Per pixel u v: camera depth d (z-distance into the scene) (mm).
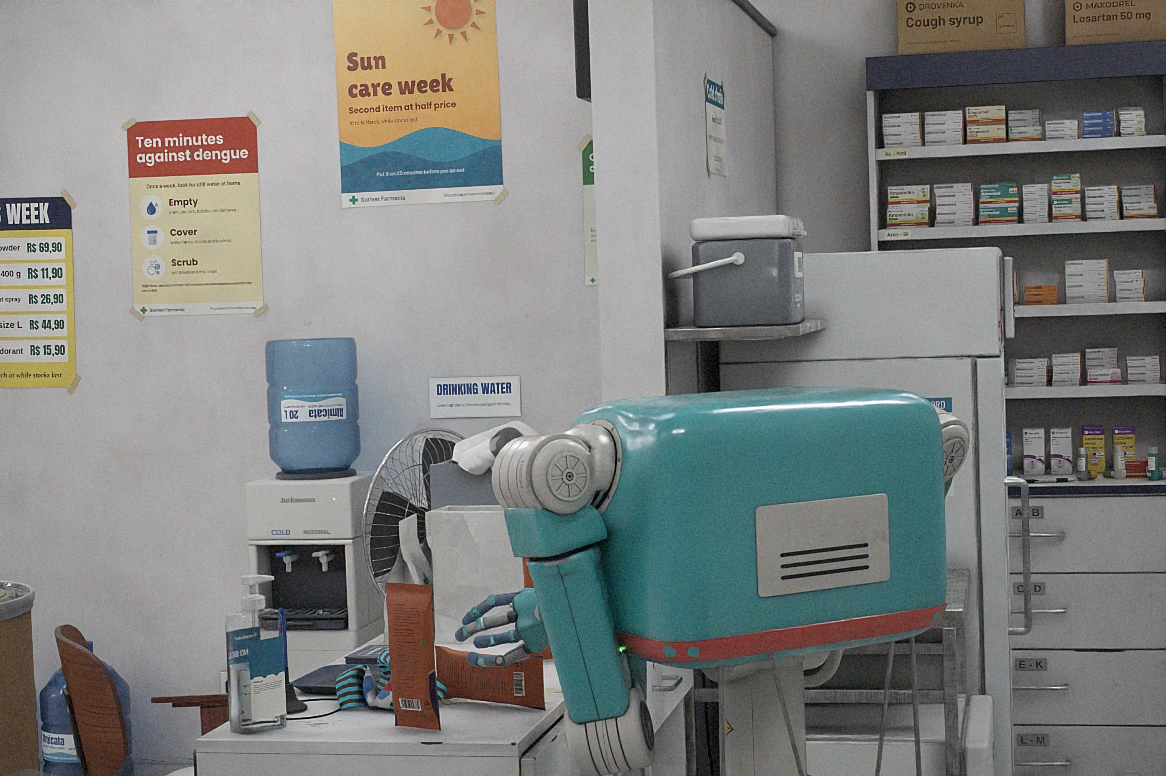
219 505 6325
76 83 6340
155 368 6342
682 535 2285
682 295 4231
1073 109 5719
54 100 6359
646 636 2321
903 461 2433
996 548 4369
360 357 6203
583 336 6056
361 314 6194
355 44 6145
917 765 2478
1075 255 5742
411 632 2753
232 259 6266
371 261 6178
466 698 2937
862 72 5843
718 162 4763
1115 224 5497
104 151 6334
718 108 4784
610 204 3932
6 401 6452
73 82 6342
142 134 6303
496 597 2730
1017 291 5614
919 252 4366
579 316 6055
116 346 6364
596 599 2328
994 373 4348
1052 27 5728
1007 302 4669
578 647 2341
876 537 2411
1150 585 5322
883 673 4435
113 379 6373
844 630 2394
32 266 6403
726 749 2487
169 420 6342
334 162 6183
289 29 6188
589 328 6051
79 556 6432
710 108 4657
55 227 6380
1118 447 5429
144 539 6383
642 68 3904
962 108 5782
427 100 6109
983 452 4363
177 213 6293
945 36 5561
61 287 6388
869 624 2413
